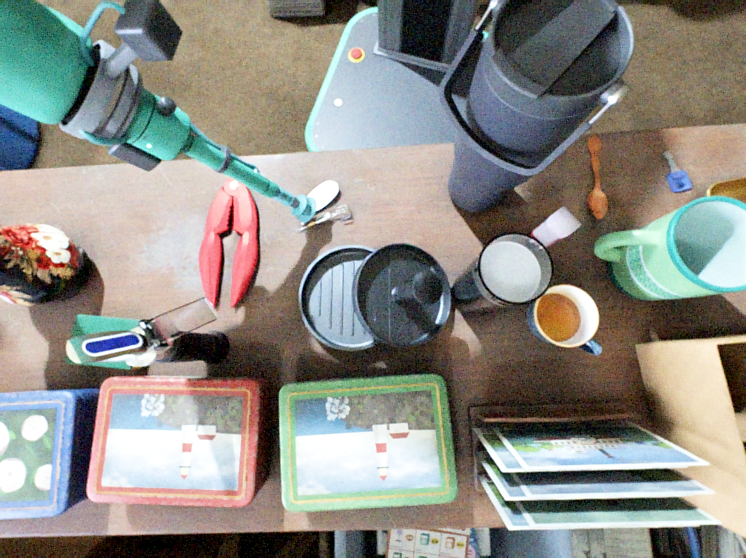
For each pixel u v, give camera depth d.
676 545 0.922
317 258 0.446
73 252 0.441
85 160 1.391
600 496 0.303
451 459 0.368
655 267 0.364
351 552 0.757
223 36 1.459
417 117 1.063
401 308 0.425
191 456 0.381
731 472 0.321
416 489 0.365
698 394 0.347
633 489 0.310
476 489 0.401
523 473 0.345
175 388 0.394
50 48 0.228
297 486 0.371
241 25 1.464
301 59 1.422
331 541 1.112
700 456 0.352
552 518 0.311
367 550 1.058
